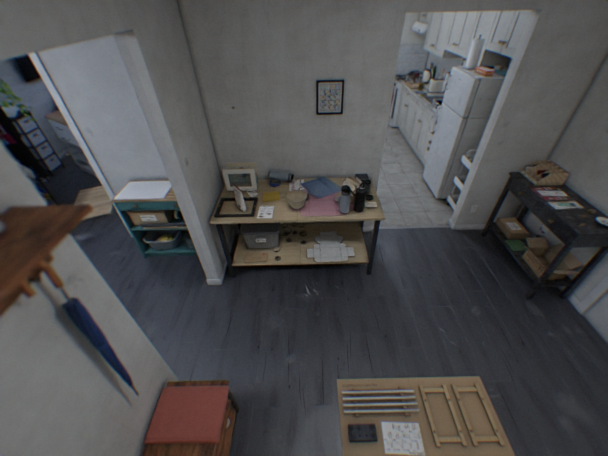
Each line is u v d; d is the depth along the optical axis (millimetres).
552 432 1865
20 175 893
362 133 2652
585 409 1962
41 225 790
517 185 2748
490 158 2834
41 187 4352
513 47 2846
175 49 1972
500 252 3127
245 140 2681
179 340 2403
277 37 2161
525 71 2333
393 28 2134
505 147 2760
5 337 839
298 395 2062
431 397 2031
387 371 2179
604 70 2288
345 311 2590
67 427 1044
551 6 2062
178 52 2017
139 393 1480
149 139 2663
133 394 1430
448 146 3499
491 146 2752
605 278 2302
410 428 1890
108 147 2709
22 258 692
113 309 1299
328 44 2195
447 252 3141
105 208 3833
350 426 1878
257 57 2245
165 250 3116
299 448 1824
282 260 2823
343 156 2799
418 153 4700
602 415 1933
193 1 2017
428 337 2384
